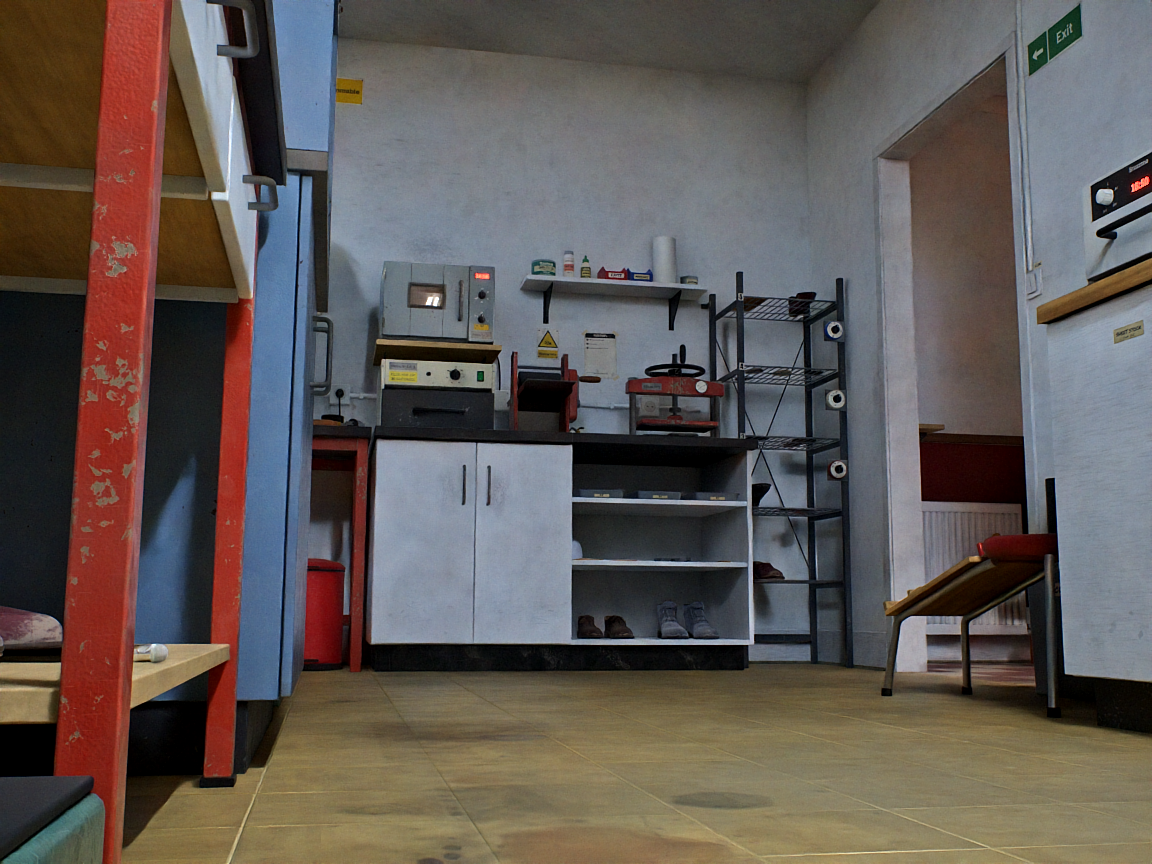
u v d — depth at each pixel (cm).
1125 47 345.8
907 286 495.1
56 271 153.5
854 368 519.0
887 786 159.1
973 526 556.9
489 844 118.8
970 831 127.5
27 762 162.8
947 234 588.9
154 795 148.4
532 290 542.6
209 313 175.1
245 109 146.3
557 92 558.9
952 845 119.7
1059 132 376.2
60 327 170.7
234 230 133.3
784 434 557.2
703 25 529.0
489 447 460.3
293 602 171.9
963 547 554.9
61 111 104.0
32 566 165.5
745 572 479.4
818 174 566.0
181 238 139.5
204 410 173.0
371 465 506.6
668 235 559.8
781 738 220.0
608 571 526.6
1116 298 236.4
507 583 454.3
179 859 110.7
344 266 527.5
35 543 166.0
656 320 552.7
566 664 462.4
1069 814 138.6
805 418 556.5
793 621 545.2
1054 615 275.7
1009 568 310.4
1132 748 207.2
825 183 557.4
